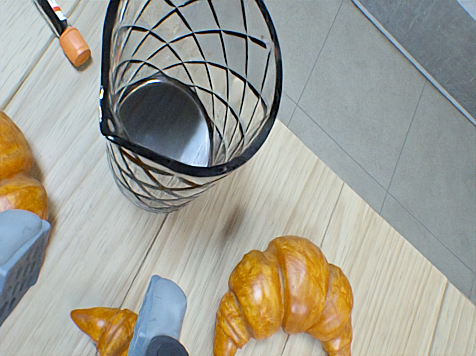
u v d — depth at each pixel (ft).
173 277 1.032
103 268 0.980
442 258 4.902
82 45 0.991
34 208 0.832
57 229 0.960
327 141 4.626
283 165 1.191
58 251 0.953
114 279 0.984
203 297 1.050
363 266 1.229
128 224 1.015
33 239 0.353
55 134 0.991
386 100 5.003
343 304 1.010
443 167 5.132
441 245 4.929
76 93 1.022
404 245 1.291
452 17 4.463
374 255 1.248
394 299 1.247
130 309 0.986
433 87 5.285
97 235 0.987
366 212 1.263
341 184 1.249
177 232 1.053
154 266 1.020
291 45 4.663
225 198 1.113
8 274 0.318
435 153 5.126
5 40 0.988
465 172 5.235
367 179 4.728
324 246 1.195
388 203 4.773
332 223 1.217
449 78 5.042
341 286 1.021
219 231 1.093
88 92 1.033
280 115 4.471
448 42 4.700
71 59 0.996
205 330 1.039
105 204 1.004
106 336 0.875
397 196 4.832
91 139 1.017
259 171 1.162
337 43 4.888
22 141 0.857
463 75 4.907
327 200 1.223
